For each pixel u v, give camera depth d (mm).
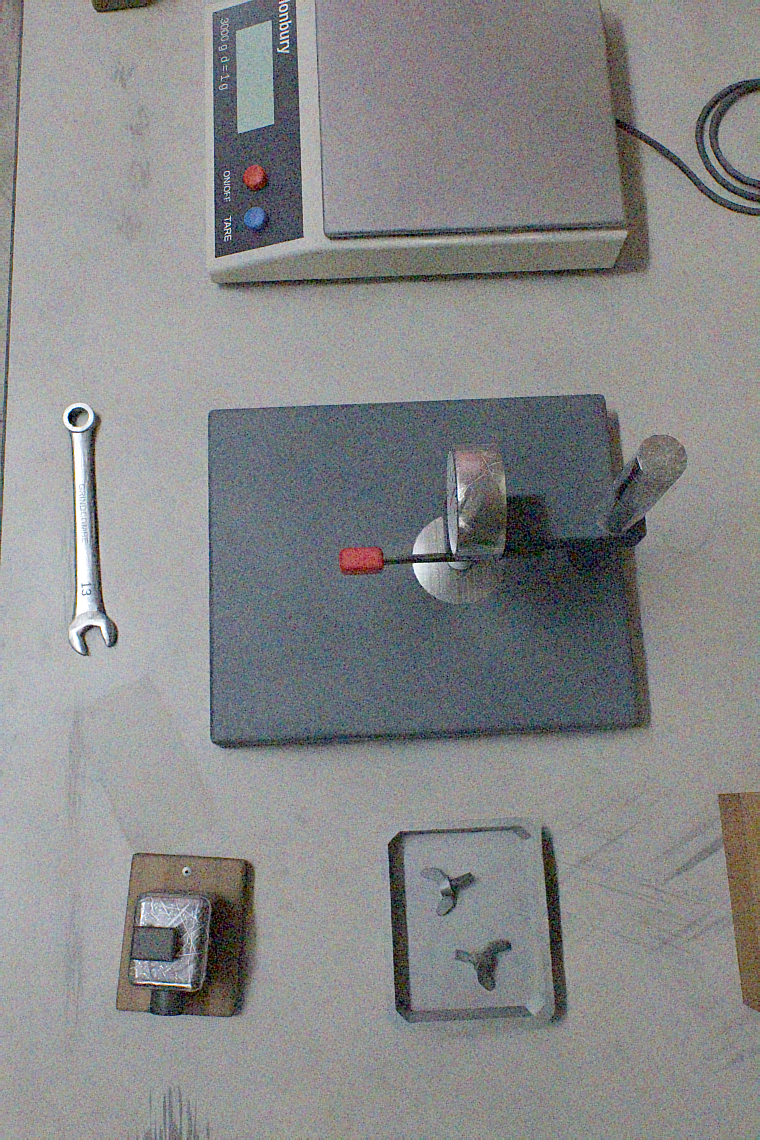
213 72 739
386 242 682
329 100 696
